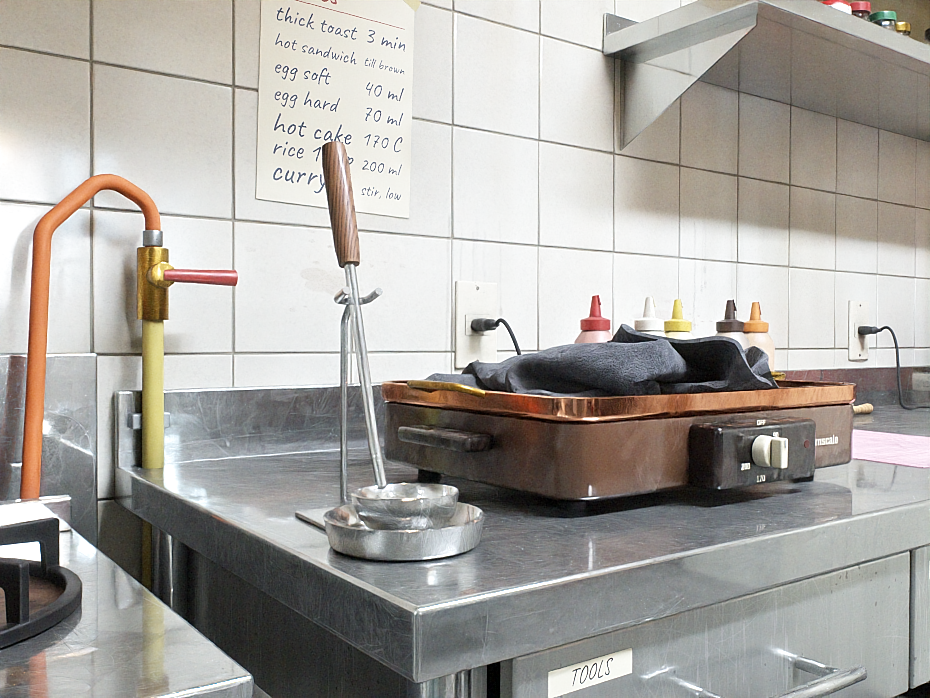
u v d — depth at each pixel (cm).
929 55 137.2
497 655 47.7
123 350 93.4
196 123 97.7
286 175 103.9
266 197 102.4
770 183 159.4
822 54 133.0
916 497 76.4
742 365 72.5
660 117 141.9
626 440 68.5
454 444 72.5
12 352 87.2
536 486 68.7
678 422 72.1
